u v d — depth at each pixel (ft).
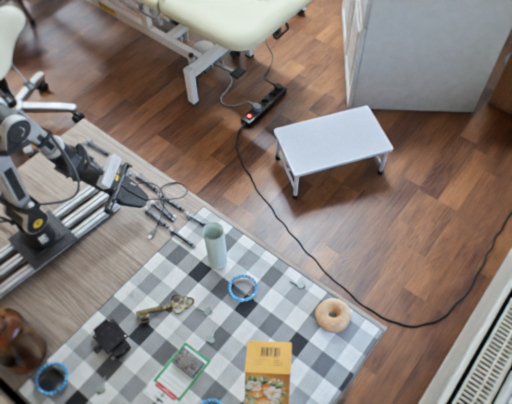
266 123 8.966
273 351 3.684
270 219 7.924
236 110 9.122
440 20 7.654
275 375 3.512
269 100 9.076
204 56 8.786
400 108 9.125
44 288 4.607
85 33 10.173
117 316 4.471
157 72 9.611
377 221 7.925
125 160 5.383
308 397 4.126
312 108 9.167
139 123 8.936
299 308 4.527
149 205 5.089
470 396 4.340
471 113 9.143
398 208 8.056
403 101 8.988
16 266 4.693
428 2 7.418
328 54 9.922
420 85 8.683
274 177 8.350
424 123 9.005
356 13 8.434
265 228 7.837
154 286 4.624
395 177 8.375
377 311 7.145
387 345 6.890
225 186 8.245
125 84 9.435
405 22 7.698
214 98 9.271
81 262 4.748
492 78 9.619
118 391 4.135
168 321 4.451
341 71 9.676
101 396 4.113
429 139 8.812
